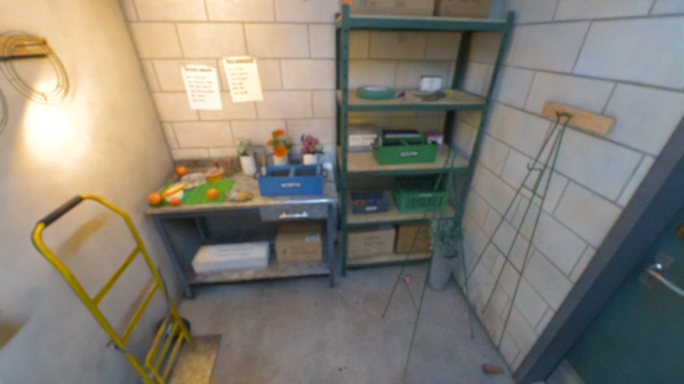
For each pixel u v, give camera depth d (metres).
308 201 1.611
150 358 1.292
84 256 1.164
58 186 1.060
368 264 2.142
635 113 0.873
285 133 1.962
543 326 1.298
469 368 1.561
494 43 1.547
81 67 1.193
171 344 1.658
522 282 1.426
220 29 1.586
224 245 2.043
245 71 1.717
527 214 1.370
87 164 1.206
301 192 1.666
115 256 1.346
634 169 0.885
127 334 1.148
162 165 1.810
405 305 1.937
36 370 0.931
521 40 1.344
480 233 1.788
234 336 1.714
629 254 0.969
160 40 1.574
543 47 1.216
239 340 1.691
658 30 0.796
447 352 1.643
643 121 0.852
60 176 1.071
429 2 1.333
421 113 2.014
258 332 1.741
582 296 1.079
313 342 1.689
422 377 1.517
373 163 1.776
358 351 1.643
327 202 1.631
